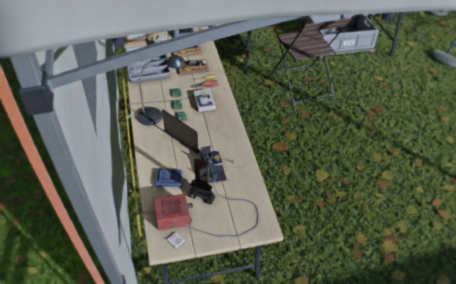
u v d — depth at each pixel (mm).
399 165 3254
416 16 4794
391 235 2804
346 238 2813
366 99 3763
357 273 2609
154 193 2120
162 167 2233
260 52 4185
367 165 3222
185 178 2188
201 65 2787
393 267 2664
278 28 4455
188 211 1945
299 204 2996
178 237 1944
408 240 2801
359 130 3500
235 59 4060
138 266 2642
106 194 1914
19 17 661
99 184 1760
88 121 1723
